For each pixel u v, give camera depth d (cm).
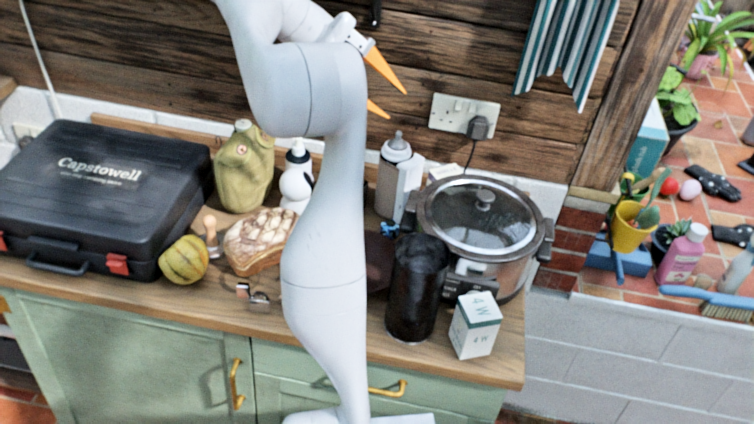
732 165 223.3
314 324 63.6
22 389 182.5
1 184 121.2
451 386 121.0
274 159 152.1
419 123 140.7
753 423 191.7
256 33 60.4
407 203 122.7
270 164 136.4
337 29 84.0
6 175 123.3
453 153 144.4
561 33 115.1
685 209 201.1
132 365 138.4
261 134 131.2
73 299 120.0
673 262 166.9
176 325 123.7
